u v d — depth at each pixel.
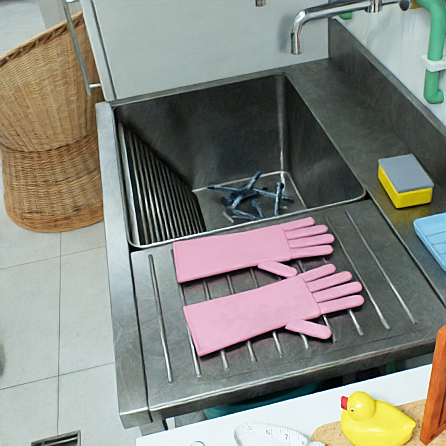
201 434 0.777
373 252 0.978
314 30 1.538
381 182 1.107
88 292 2.278
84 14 1.400
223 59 1.535
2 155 2.566
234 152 1.630
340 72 1.483
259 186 1.655
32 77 2.122
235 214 1.571
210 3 1.442
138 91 1.539
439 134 1.054
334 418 0.773
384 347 0.826
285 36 1.532
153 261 1.026
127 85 1.524
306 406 0.791
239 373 0.827
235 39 1.509
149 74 1.518
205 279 0.974
